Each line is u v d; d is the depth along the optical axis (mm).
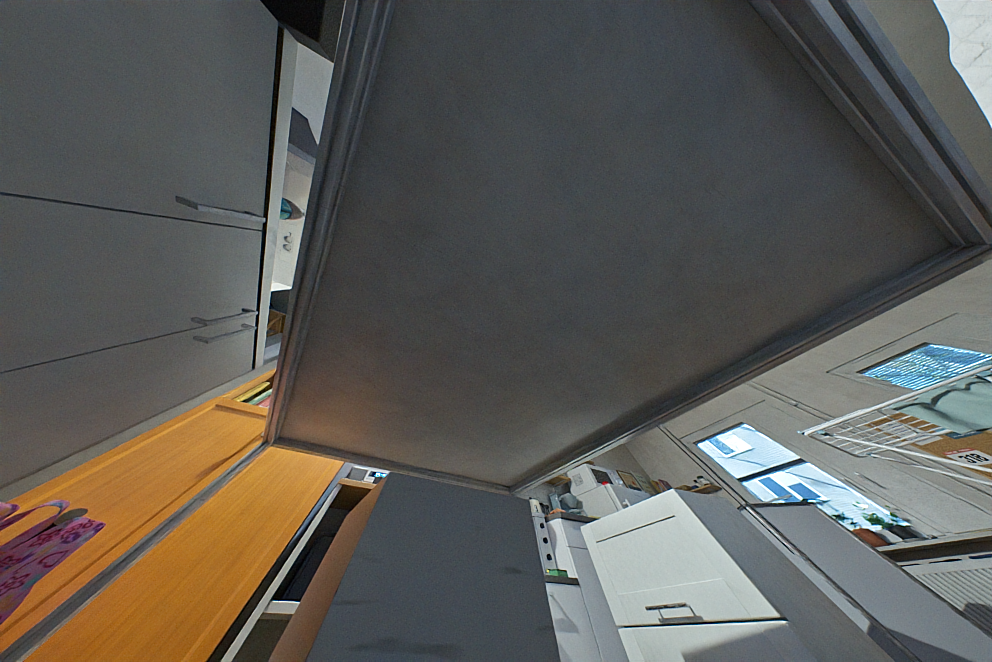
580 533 1388
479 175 359
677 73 294
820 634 588
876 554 1045
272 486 846
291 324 498
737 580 684
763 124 322
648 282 462
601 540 1109
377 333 543
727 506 942
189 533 667
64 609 408
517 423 758
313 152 500
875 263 436
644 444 3409
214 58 269
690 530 829
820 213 387
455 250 428
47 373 300
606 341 552
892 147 326
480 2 263
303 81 811
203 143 303
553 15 268
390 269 450
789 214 388
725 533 803
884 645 852
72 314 289
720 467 2587
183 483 755
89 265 277
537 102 311
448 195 376
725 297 480
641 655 802
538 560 402
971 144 1475
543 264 442
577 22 271
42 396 309
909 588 940
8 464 319
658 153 342
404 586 301
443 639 275
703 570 760
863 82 278
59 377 313
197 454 837
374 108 315
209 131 301
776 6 256
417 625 276
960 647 802
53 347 291
